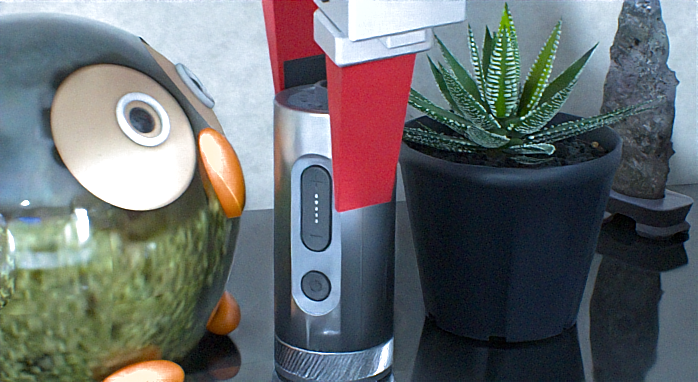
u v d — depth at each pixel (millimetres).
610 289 732
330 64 549
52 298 580
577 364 656
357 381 605
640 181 796
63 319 584
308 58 608
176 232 597
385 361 613
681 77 873
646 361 660
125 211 583
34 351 589
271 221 813
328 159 580
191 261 606
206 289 621
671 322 697
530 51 851
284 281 601
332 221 586
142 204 588
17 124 577
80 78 594
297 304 599
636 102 785
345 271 591
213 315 645
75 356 594
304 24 602
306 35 605
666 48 782
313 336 600
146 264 590
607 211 812
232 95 826
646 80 782
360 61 533
